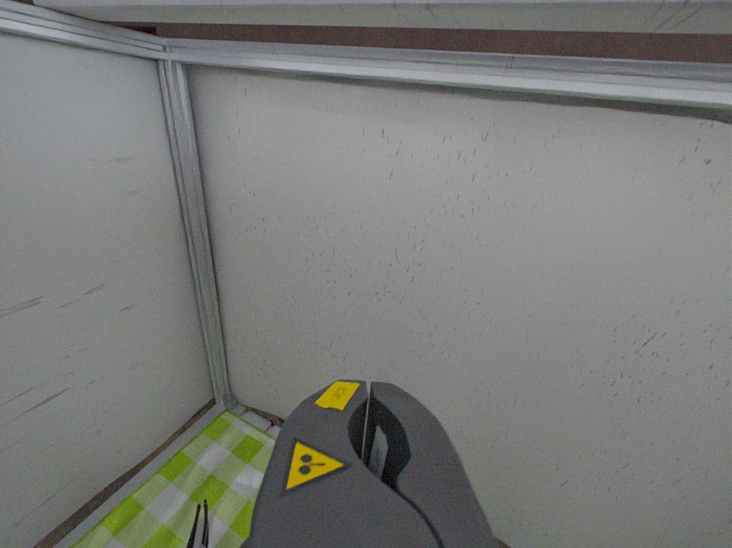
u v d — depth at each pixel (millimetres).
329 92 297
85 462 409
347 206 339
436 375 374
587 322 276
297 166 346
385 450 134
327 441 106
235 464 489
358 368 427
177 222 423
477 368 338
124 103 328
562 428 331
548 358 302
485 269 299
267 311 465
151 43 318
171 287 441
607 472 323
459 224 296
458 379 357
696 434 270
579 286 266
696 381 258
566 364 299
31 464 353
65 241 320
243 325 494
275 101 329
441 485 93
